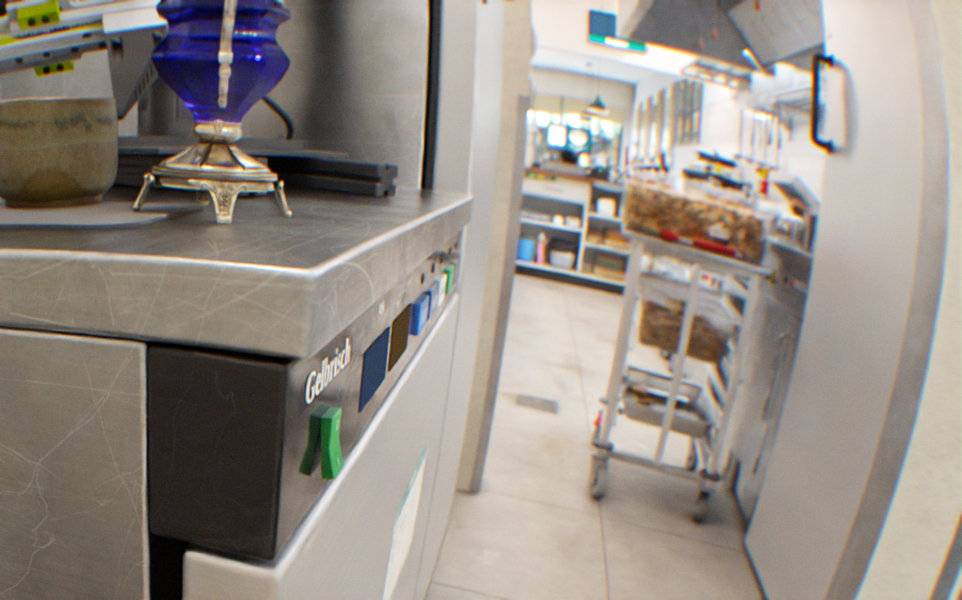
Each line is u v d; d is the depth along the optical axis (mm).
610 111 9531
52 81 996
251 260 278
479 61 773
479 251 1157
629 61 4835
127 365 310
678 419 2004
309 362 311
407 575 940
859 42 818
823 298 1233
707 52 3132
